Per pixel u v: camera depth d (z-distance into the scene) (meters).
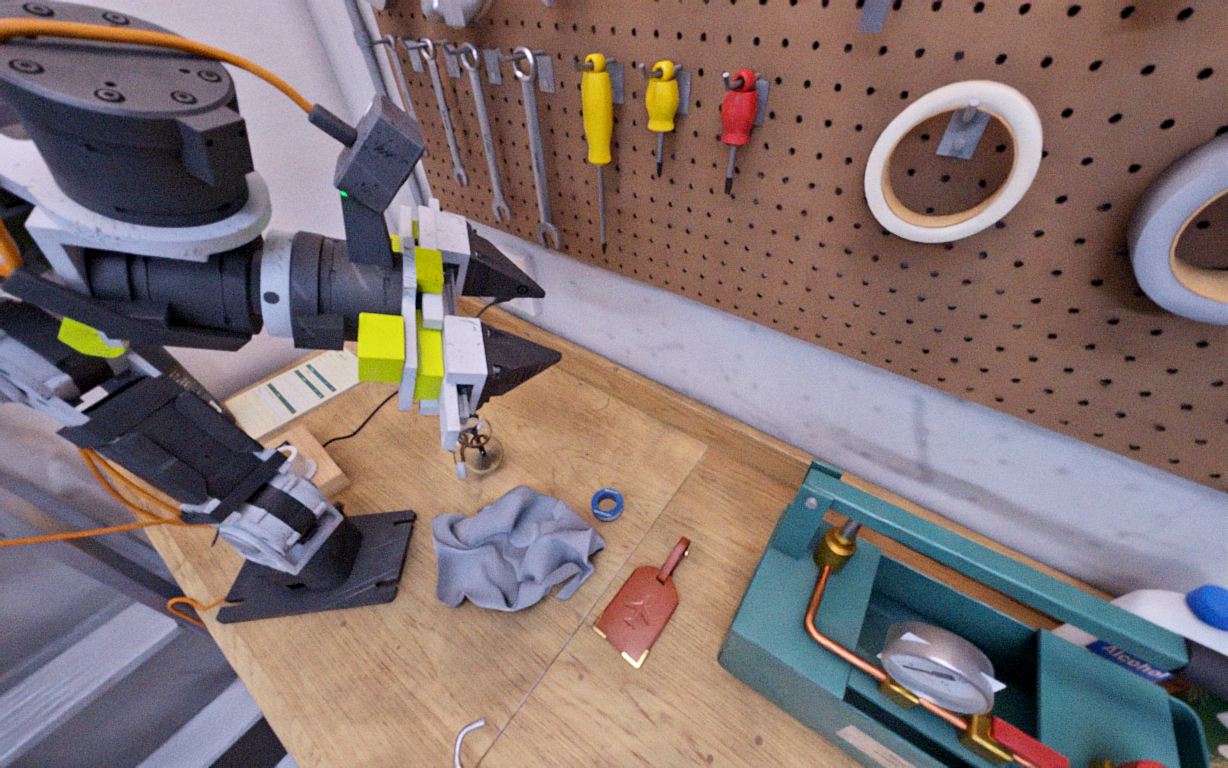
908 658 0.333
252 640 0.526
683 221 0.516
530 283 0.335
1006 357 0.401
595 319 0.746
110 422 0.365
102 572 0.583
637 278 0.612
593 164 0.495
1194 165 0.255
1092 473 0.430
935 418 0.492
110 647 0.633
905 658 0.335
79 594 0.776
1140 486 0.412
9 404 0.626
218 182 0.167
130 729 0.939
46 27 0.137
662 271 0.578
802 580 0.443
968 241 0.367
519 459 0.714
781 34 0.359
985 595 0.556
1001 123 0.315
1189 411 0.347
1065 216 0.324
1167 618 0.390
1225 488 0.362
